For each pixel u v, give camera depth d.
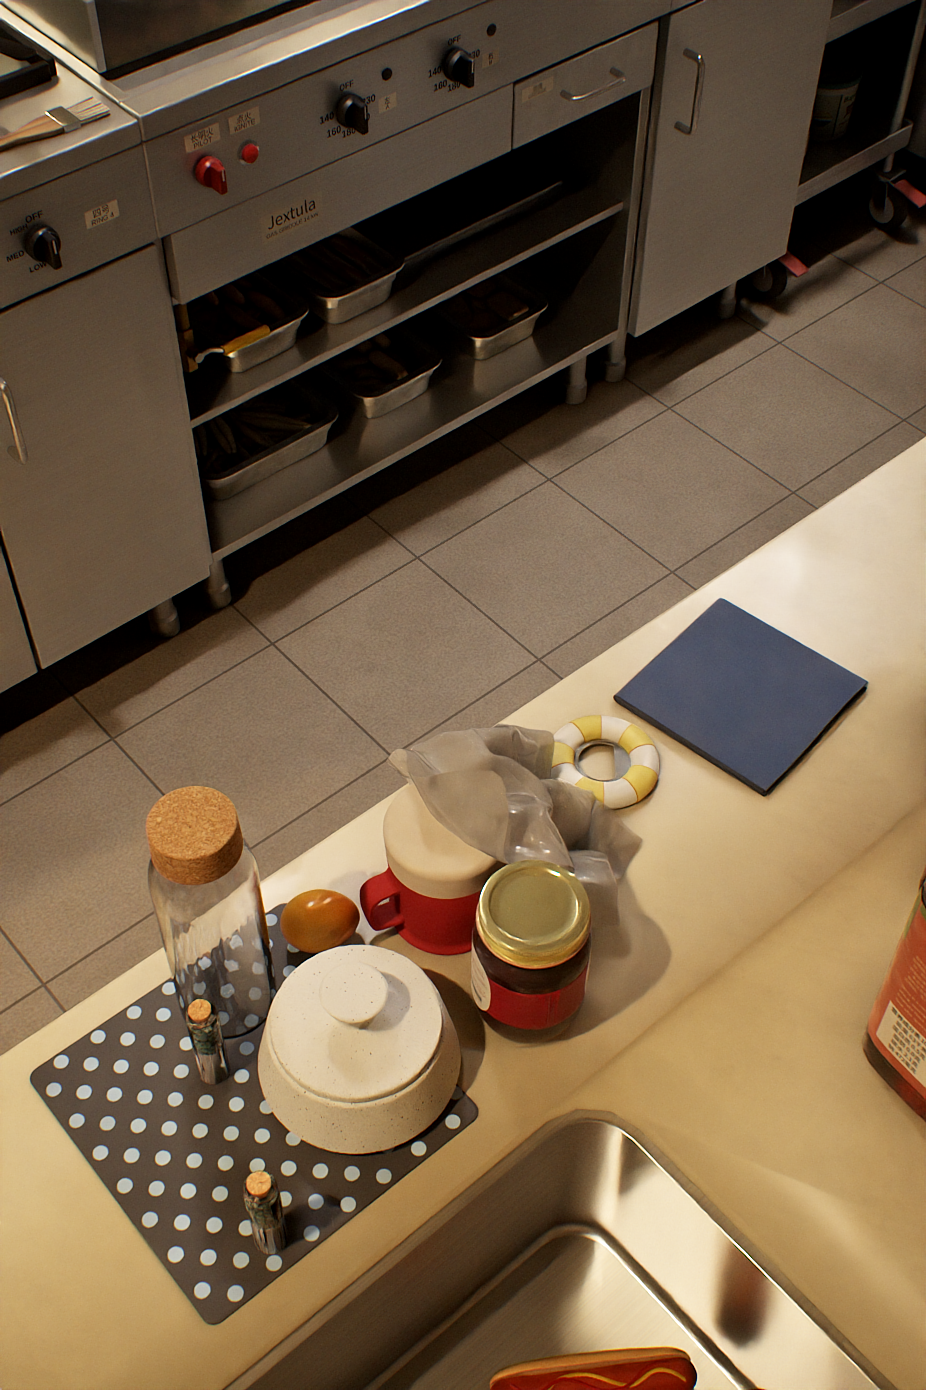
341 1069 1.017
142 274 1.966
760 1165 1.047
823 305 3.096
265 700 2.439
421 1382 1.144
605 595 2.584
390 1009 1.040
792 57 2.593
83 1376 0.960
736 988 1.133
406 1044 1.028
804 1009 1.122
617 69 2.313
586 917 1.021
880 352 2.999
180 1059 1.095
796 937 1.161
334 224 2.133
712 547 2.656
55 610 2.217
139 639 2.522
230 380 2.289
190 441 2.230
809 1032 1.110
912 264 3.185
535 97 2.246
